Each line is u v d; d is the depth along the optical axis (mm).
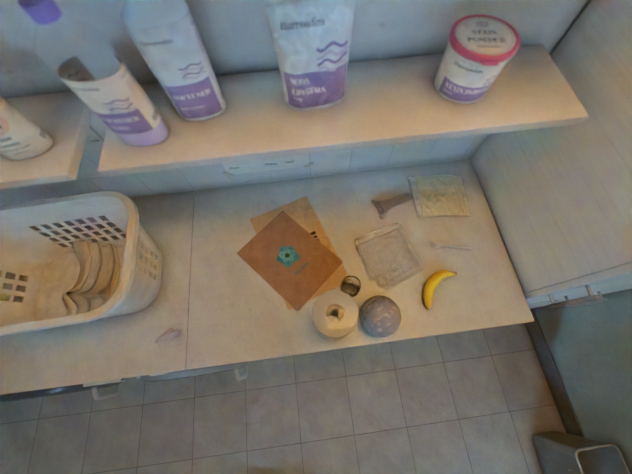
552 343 1539
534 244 826
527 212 837
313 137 572
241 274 919
